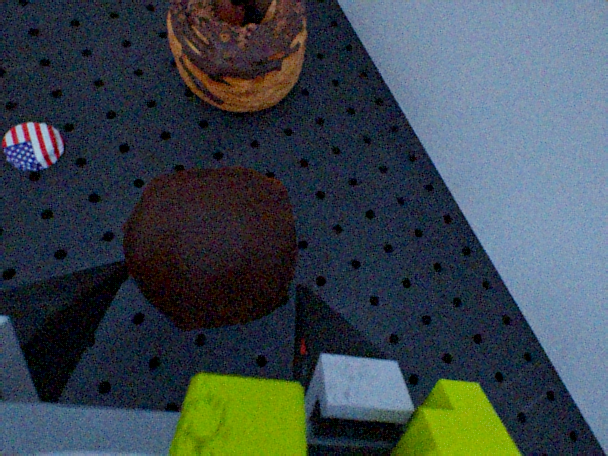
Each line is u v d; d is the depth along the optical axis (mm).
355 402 71
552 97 133
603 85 116
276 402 57
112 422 60
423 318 194
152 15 211
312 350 94
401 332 181
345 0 231
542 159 147
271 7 182
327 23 234
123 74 196
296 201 192
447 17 162
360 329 178
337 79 222
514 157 159
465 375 181
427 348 181
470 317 190
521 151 155
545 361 191
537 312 185
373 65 230
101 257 166
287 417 55
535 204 159
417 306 187
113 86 193
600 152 125
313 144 205
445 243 201
